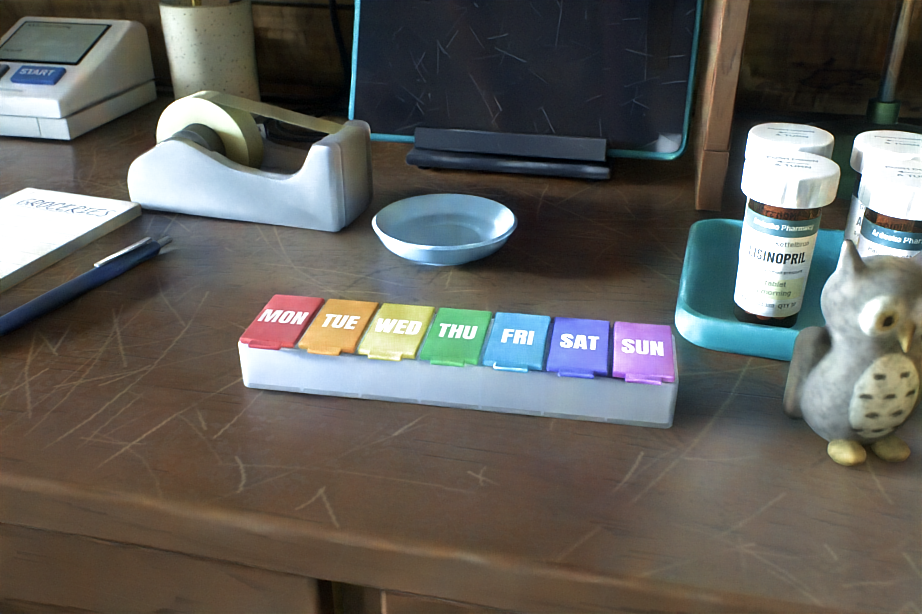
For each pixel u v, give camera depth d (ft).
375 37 2.078
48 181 2.009
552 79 2.001
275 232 1.737
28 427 1.151
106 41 2.381
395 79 2.080
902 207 1.189
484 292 1.498
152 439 1.127
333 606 1.136
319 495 1.028
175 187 1.790
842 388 1.039
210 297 1.485
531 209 1.844
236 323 1.403
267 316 1.248
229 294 1.494
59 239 1.643
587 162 1.997
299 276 1.557
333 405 1.195
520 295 1.488
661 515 0.995
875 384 1.027
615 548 0.949
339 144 1.674
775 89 2.456
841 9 2.302
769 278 1.301
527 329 1.212
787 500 1.018
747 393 1.218
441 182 1.995
